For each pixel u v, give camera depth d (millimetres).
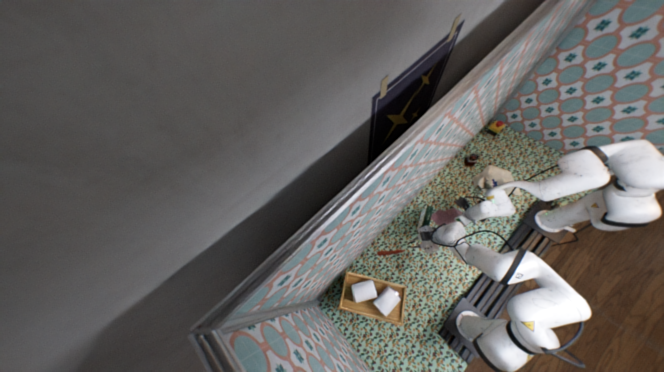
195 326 335
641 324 1827
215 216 361
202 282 468
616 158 832
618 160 827
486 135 1590
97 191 231
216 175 308
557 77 1284
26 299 267
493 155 1525
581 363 641
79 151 204
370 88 431
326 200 646
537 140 1551
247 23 221
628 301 1880
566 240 2057
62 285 279
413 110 662
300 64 287
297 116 340
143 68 194
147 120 217
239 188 355
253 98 271
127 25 177
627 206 902
